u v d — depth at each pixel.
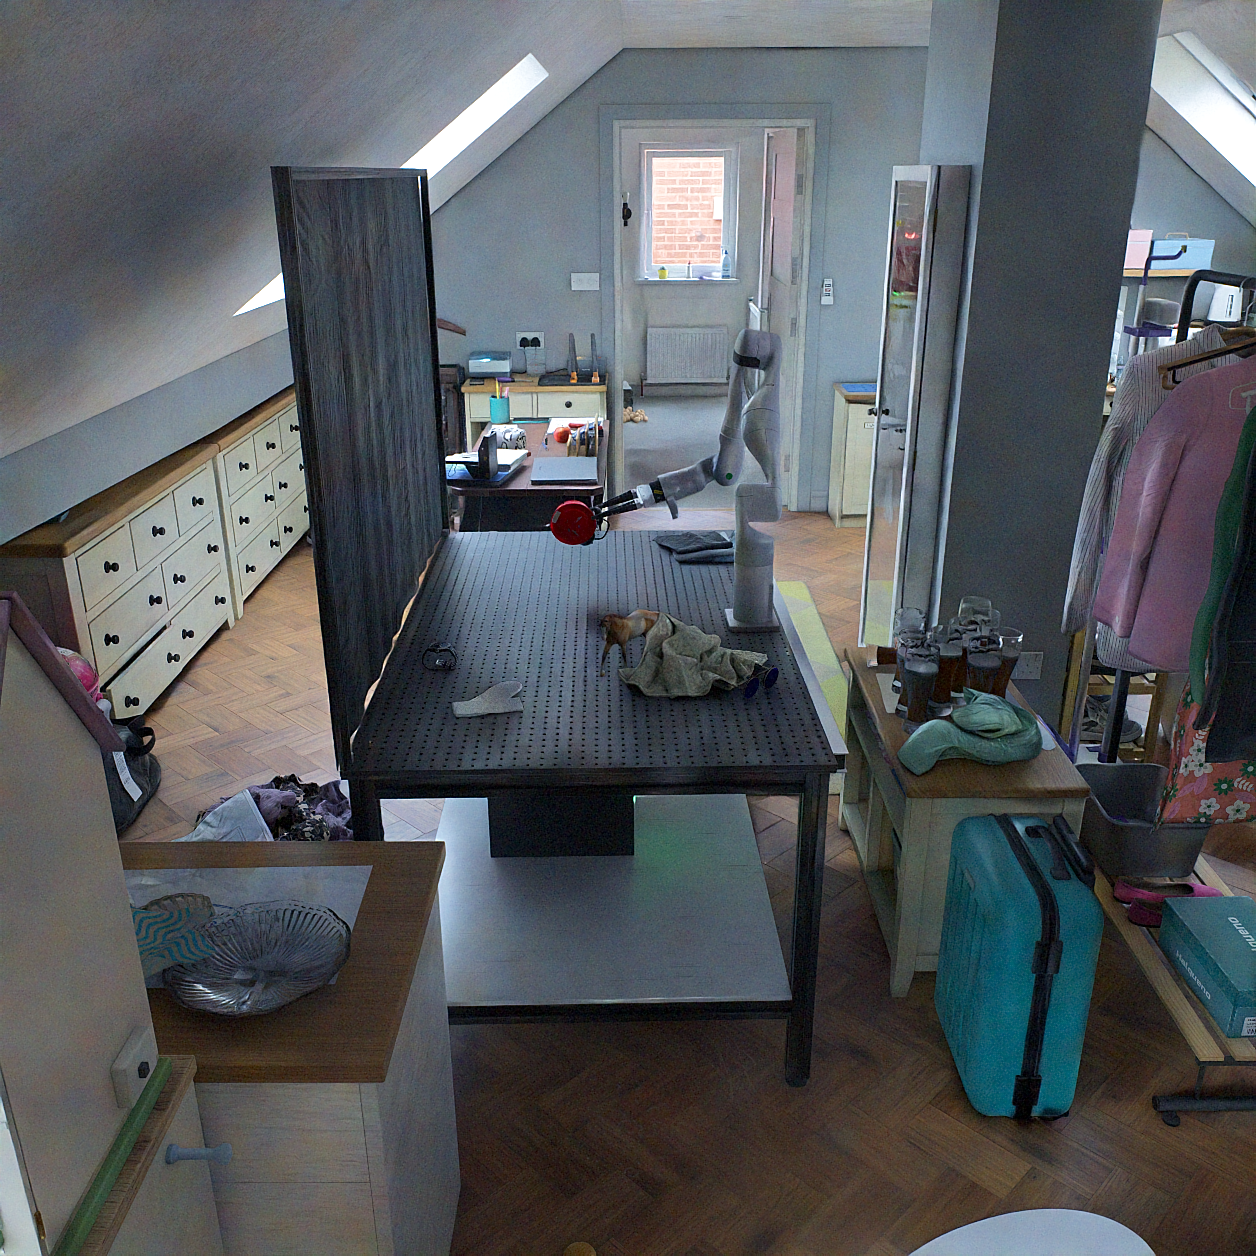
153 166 1.846
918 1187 2.200
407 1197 1.689
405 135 3.316
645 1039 2.578
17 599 1.038
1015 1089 2.252
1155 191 5.940
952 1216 2.138
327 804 3.374
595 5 3.789
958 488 3.306
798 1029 2.385
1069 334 3.148
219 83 1.726
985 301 3.118
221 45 1.592
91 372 2.994
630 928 2.565
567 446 4.151
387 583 2.668
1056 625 3.457
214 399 4.727
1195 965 2.446
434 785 2.172
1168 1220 2.128
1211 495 2.254
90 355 2.794
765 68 5.740
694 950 2.492
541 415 5.959
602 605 2.941
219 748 3.891
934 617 3.491
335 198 2.171
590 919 2.597
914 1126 2.340
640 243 9.617
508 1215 2.145
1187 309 2.664
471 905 2.648
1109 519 2.546
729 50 5.711
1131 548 2.356
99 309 2.441
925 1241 2.089
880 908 2.865
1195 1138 2.308
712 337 9.661
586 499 3.848
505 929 2.564
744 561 2.725
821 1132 2.326
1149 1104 2.392
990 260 3.079
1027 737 2.540
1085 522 2.544
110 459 3.785
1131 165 2.993
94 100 1.436
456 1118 2.365
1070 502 3.320
